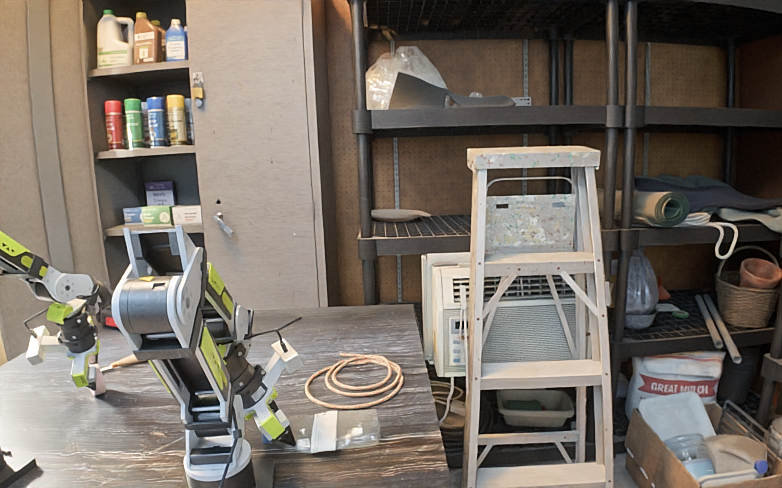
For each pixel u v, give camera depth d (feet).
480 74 6.455
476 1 5.137
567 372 3.819
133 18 6.155
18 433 2.464
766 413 4.468
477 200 3.822
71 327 2.649
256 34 4.935
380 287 7.021
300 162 5.207
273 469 2.181
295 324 4.373
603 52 6.413
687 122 4.671
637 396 5.575
